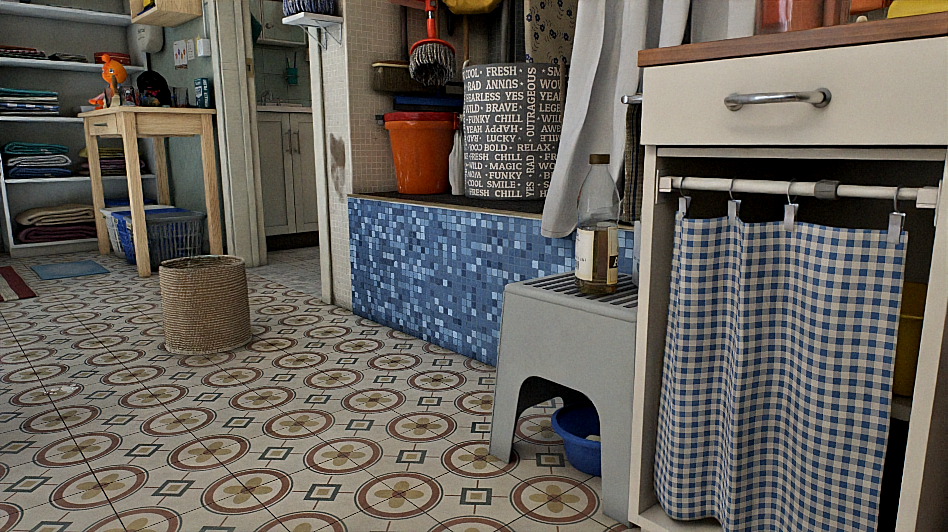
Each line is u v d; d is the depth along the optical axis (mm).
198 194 3545
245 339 2019
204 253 3587
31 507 1118
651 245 877
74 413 1507
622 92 1314
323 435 1389
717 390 860
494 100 1962
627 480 1048
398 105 2346
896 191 656
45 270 3190
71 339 2078
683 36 1195
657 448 948
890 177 1017
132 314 2380
